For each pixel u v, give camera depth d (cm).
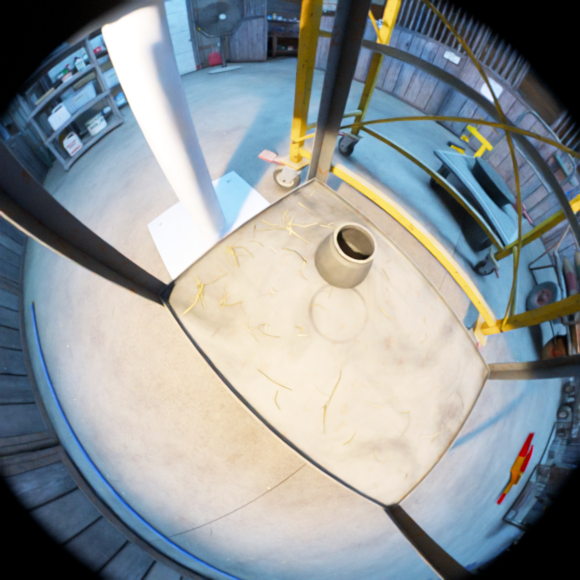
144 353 49.2
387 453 29.3
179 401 46.2
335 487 39.9
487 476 31.8
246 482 39.8
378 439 30.4
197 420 45.0
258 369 33.8
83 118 104.0
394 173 77.0
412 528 13.5
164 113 18.7
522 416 40.7
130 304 53.2
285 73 143.1
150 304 53.7
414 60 13.2
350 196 69.0
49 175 93.7
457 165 54.5
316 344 35.8
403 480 26.6
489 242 56.1
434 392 33.2
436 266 62.6
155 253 58.7
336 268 34.4
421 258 63.0
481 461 36.8
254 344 35.3
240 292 37.9
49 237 9.0
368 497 25.5
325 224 43.3
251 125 84.3
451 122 115.0
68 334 47.2
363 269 33.4
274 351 35.1
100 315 51.1
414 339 36.6
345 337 36.3
